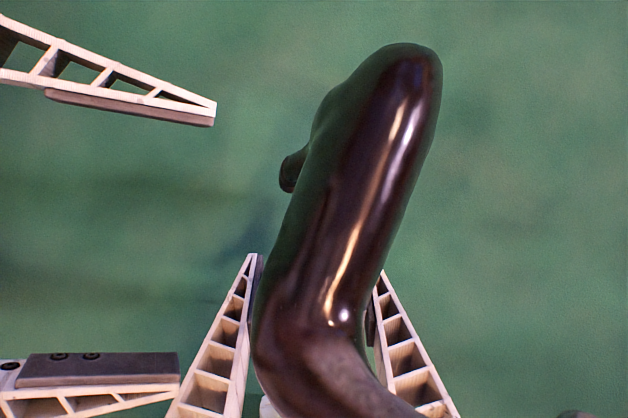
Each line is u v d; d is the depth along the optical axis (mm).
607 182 257
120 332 240
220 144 235
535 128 250
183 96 92
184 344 244
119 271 237
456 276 254
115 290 237
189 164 235
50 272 233
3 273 231
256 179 239
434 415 107
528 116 249
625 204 259
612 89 252
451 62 242
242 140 236
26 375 90
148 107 90
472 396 263
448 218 250
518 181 252
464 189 250
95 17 223
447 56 241
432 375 113
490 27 242
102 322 238
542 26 245
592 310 264
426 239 250
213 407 121
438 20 239
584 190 256
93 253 235
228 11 229
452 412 104
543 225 256
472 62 243
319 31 234
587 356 267
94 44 224
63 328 237
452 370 260
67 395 91
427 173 247
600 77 250
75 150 229
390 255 249
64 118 227
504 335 261
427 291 254
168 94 95
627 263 263
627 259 263
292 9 232
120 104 88
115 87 227
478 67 244
